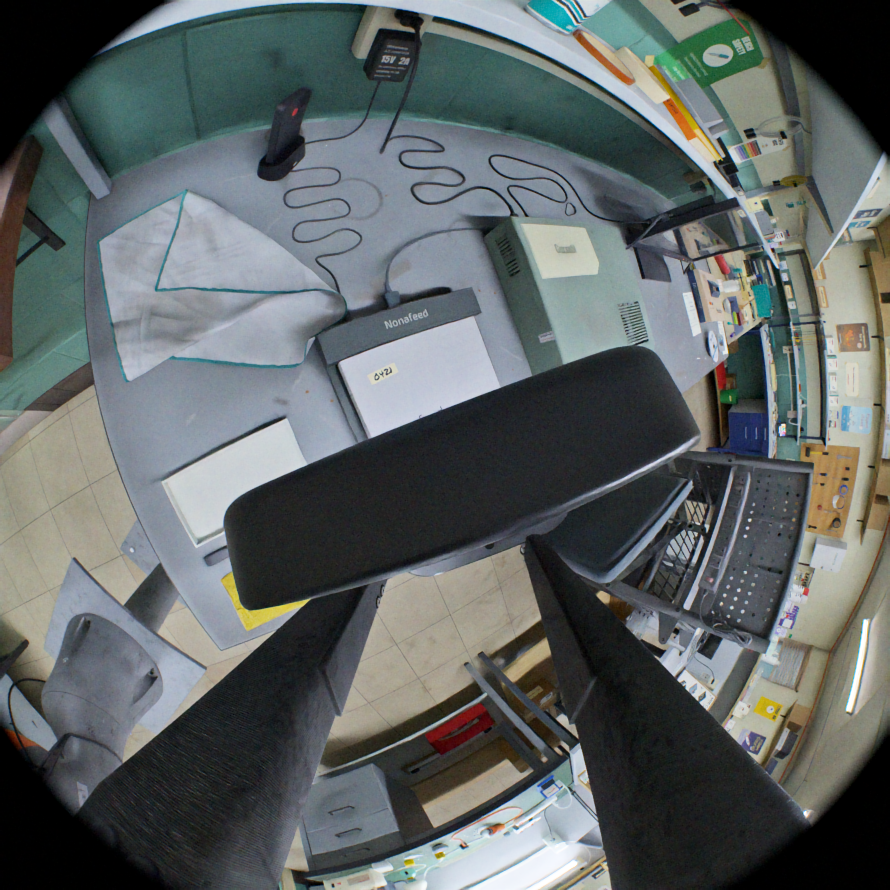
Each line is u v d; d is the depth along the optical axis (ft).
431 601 4.349
